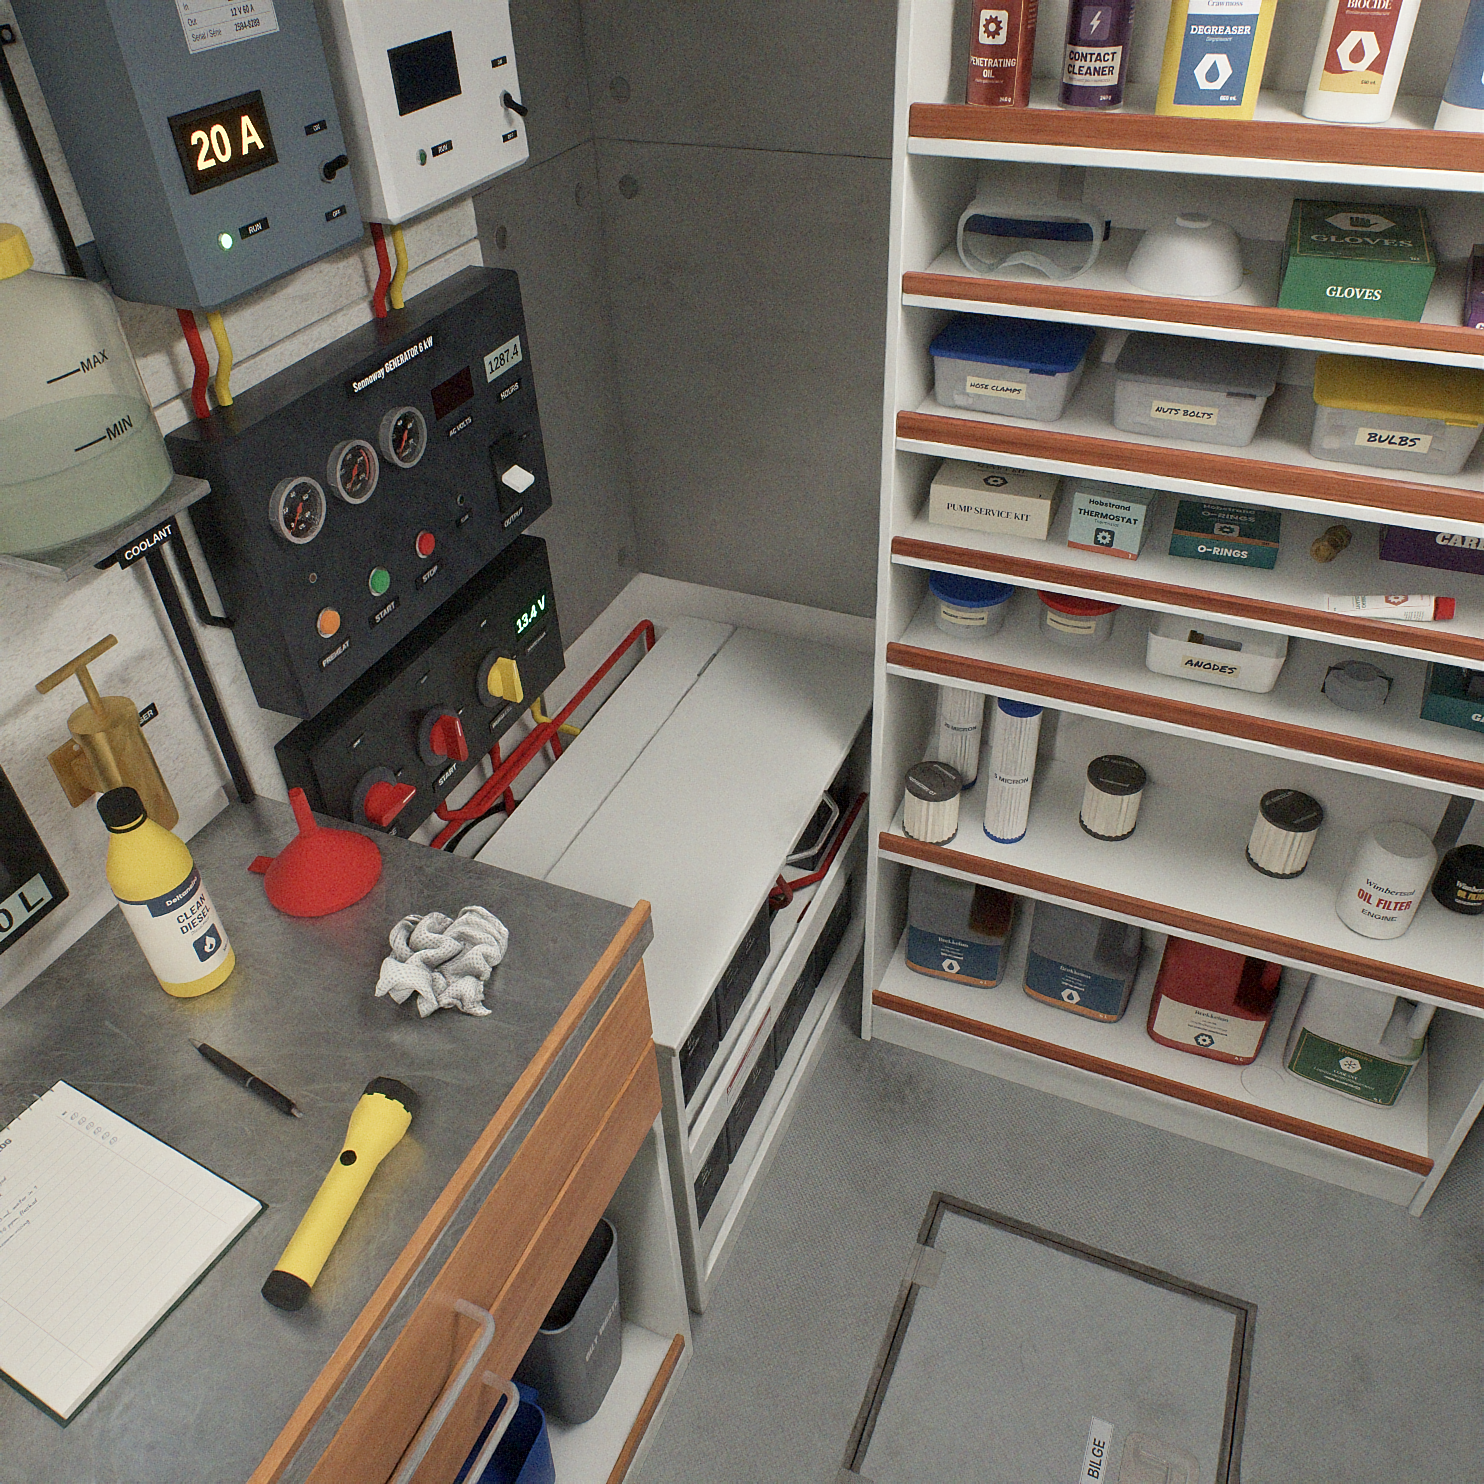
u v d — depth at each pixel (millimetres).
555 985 1075
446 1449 990
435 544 1400
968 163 1442
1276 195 1379
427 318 1314
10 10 895
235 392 1170
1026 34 1227
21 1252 885
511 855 1608
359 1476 867
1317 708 1504
